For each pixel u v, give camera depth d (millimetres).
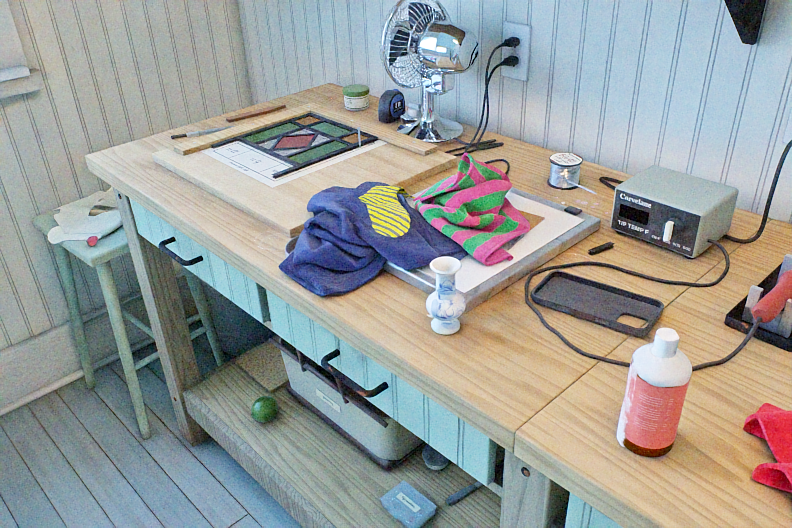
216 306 2186
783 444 725
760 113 1151
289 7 1978
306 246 1053
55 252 1912
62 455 1941
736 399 811
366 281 1046
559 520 877
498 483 930
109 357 2281
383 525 1466
